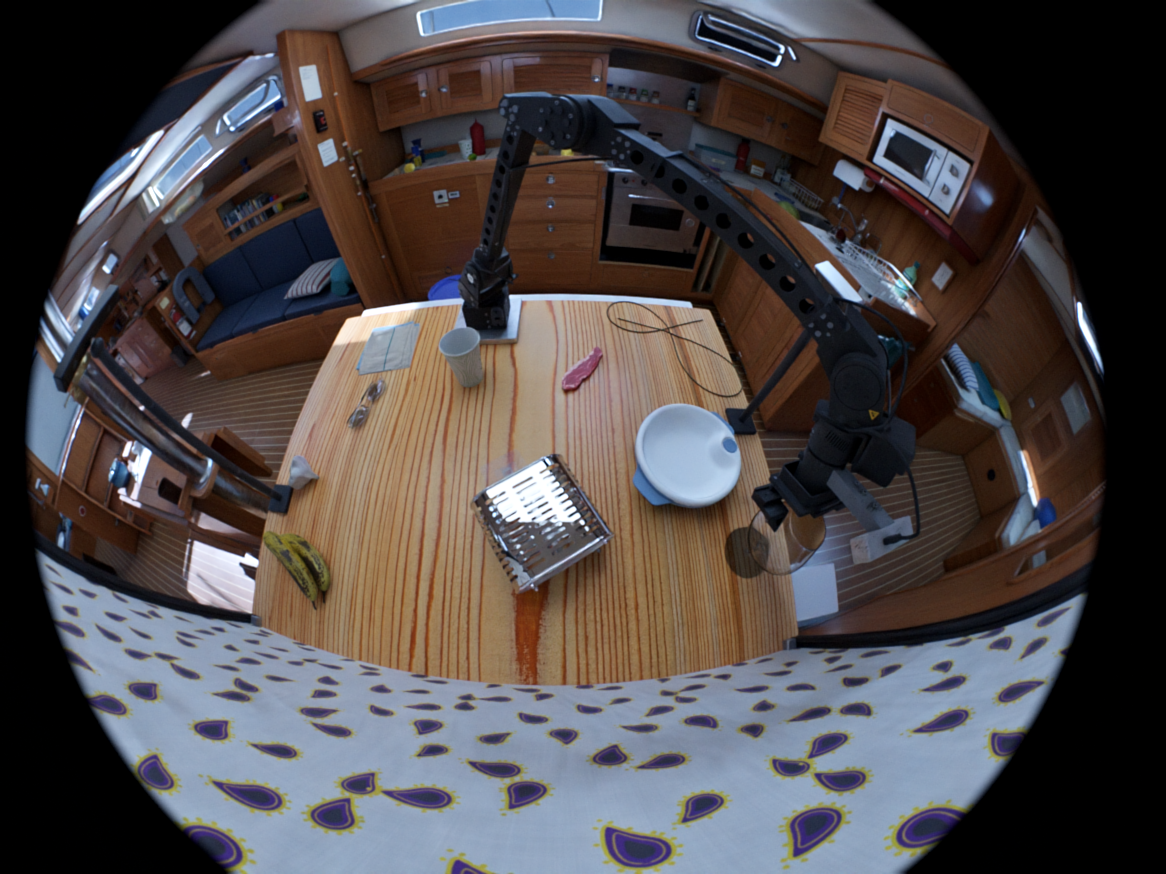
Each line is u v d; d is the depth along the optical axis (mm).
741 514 529
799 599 1008
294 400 1567
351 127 794
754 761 118
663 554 497
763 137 1051
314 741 114
